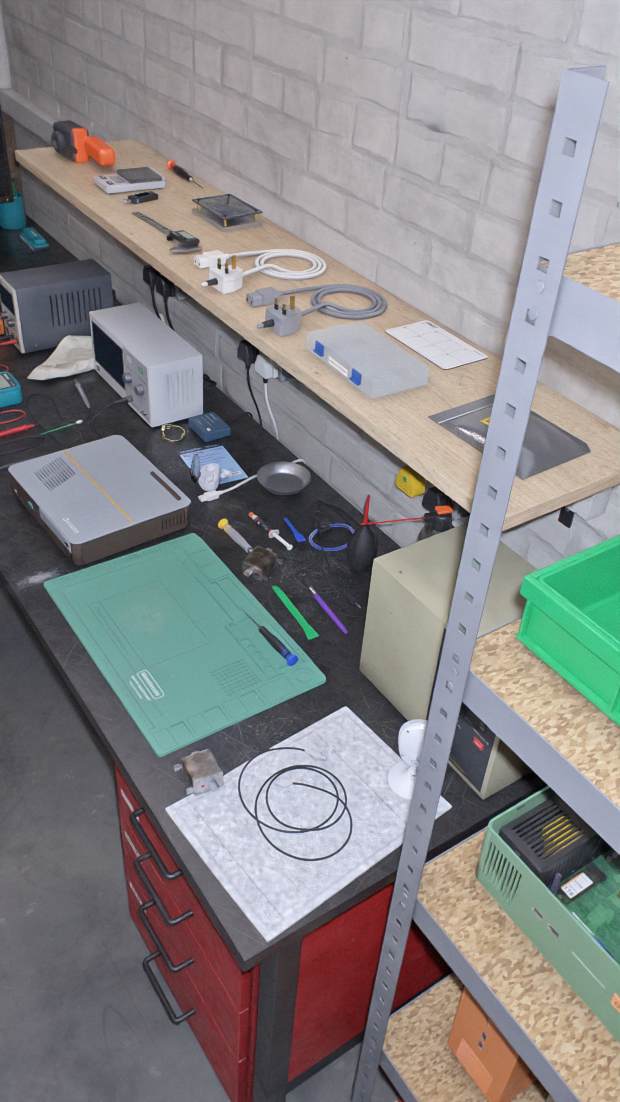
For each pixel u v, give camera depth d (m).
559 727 0.821
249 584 1.679
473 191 1.388
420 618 1.317
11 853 2.058
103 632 1.553
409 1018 1.372
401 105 1.463
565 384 1.351
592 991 0.999
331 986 1.543
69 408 2.126
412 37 1.398
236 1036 1.465
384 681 1.457
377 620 1.418
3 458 1.948
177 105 2.046
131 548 1.739
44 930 1.925
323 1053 1.693
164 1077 1.720
